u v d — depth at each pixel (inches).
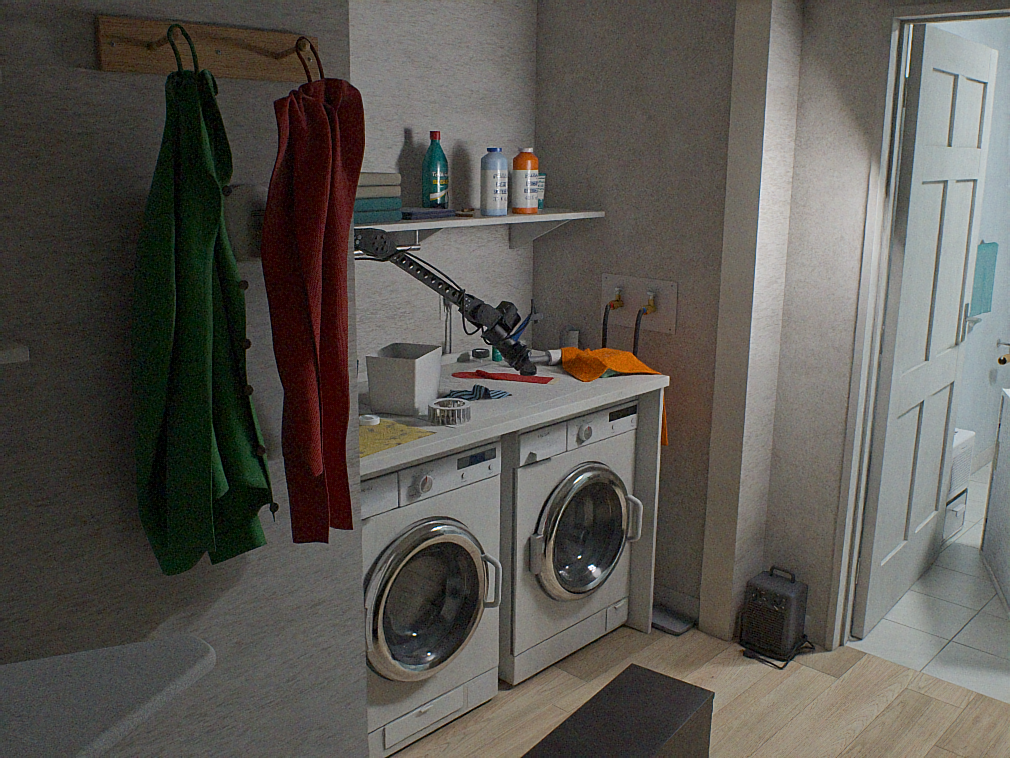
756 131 113.34
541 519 113.67
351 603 77.88
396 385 101.58
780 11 110.94
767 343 121.86
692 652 125.38
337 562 76.08
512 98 135.21
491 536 108.23
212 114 56.97
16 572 57.57
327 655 76.93
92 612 61.62
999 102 171.94
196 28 59.48
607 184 132.18
